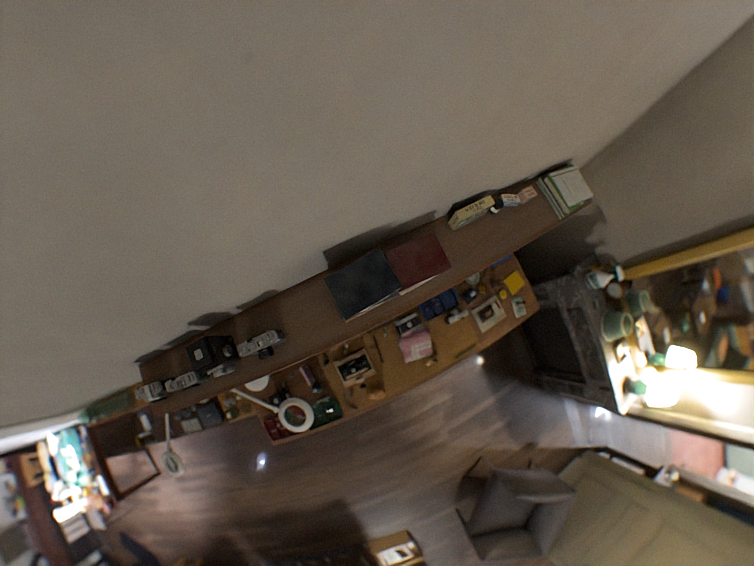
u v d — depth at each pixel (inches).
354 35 5.44
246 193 10.28
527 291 54.58
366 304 20.38
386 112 9.46
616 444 67.18
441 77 8.33
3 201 2.66
